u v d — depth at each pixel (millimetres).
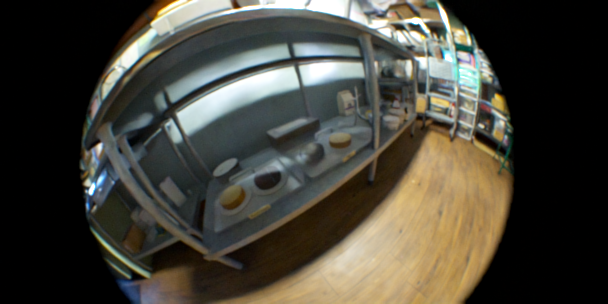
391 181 746
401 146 1008
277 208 487
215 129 863
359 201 719
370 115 840
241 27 154
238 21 122
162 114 451
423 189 578
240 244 396
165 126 563
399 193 647
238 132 973
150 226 516
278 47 419
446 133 887
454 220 298
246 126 987
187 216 558
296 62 766
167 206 382
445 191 466
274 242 644
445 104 748
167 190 574
